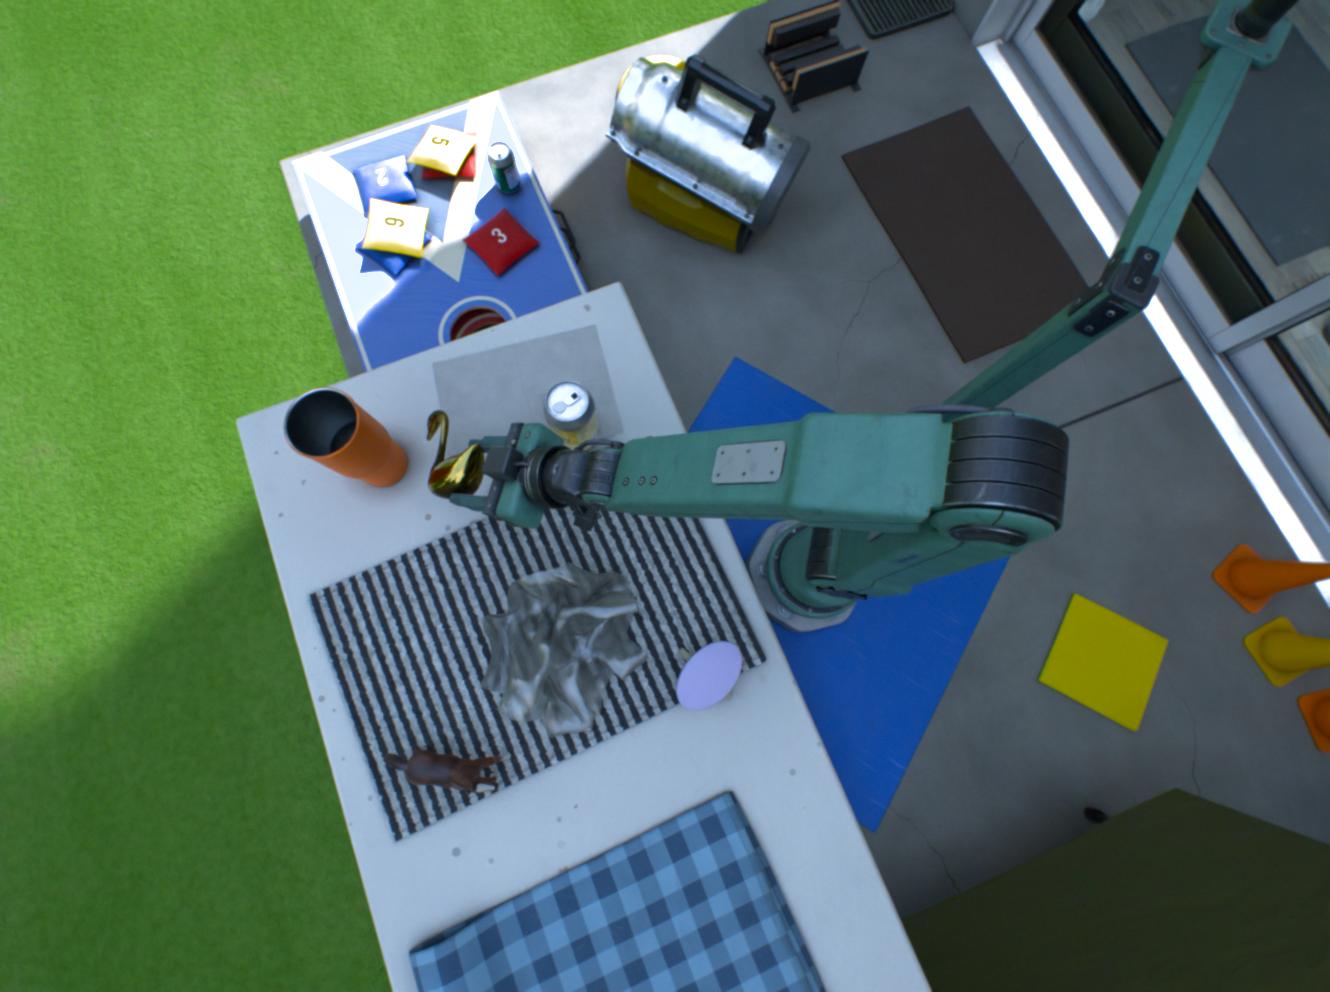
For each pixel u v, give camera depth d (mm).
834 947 729
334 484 848
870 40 1918
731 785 767
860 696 889
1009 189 1795
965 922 1128
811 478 411
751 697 789
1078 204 1795
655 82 1431
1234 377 1676
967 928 1112
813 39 1919
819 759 773
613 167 1818
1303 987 789
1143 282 470
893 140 1831
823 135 1843
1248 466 1627
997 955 1028
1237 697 1502
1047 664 1508
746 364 999
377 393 876
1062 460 351
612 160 1823
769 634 806
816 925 734
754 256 1756
